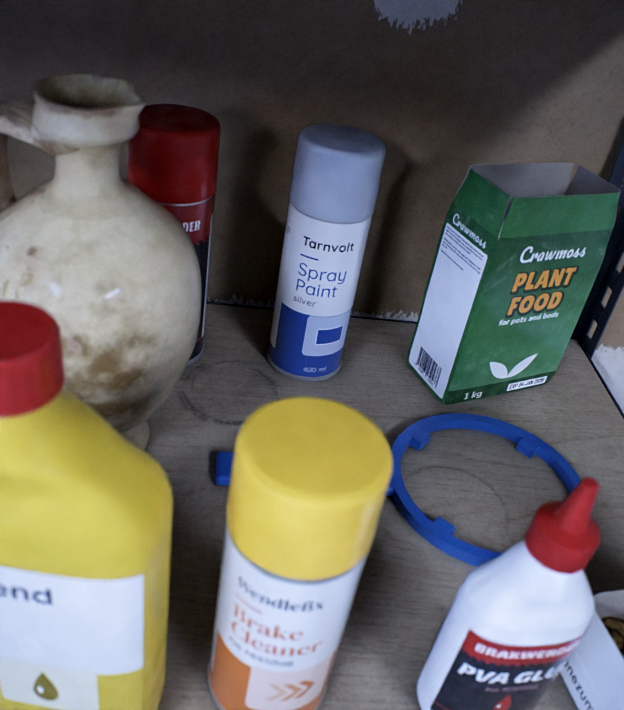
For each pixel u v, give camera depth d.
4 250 0.391
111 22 0.551
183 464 0.515
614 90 0.603
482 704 0.362
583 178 0.593
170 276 0.412
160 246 0.412
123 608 0.281
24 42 0.555
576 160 0.639
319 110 0.601
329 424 0.304
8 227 0.398
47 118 0.367
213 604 0.427
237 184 0.636
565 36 0.575
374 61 0.580
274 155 0.622
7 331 0.239
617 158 0.628
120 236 0.397
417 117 0.609
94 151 0.380
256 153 0.620
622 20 0.569
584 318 0.727
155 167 0.498
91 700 0.319
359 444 0.297
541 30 0.572
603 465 0.582
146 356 0.416
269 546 0.287
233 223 0.658
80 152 0.379
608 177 0.650
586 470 0.574
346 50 0.574
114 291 0.389
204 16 0.552
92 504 0.258
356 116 0.606
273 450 0.286
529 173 0.582
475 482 0.545
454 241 0.566
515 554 0.331
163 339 0.419
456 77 0.591
